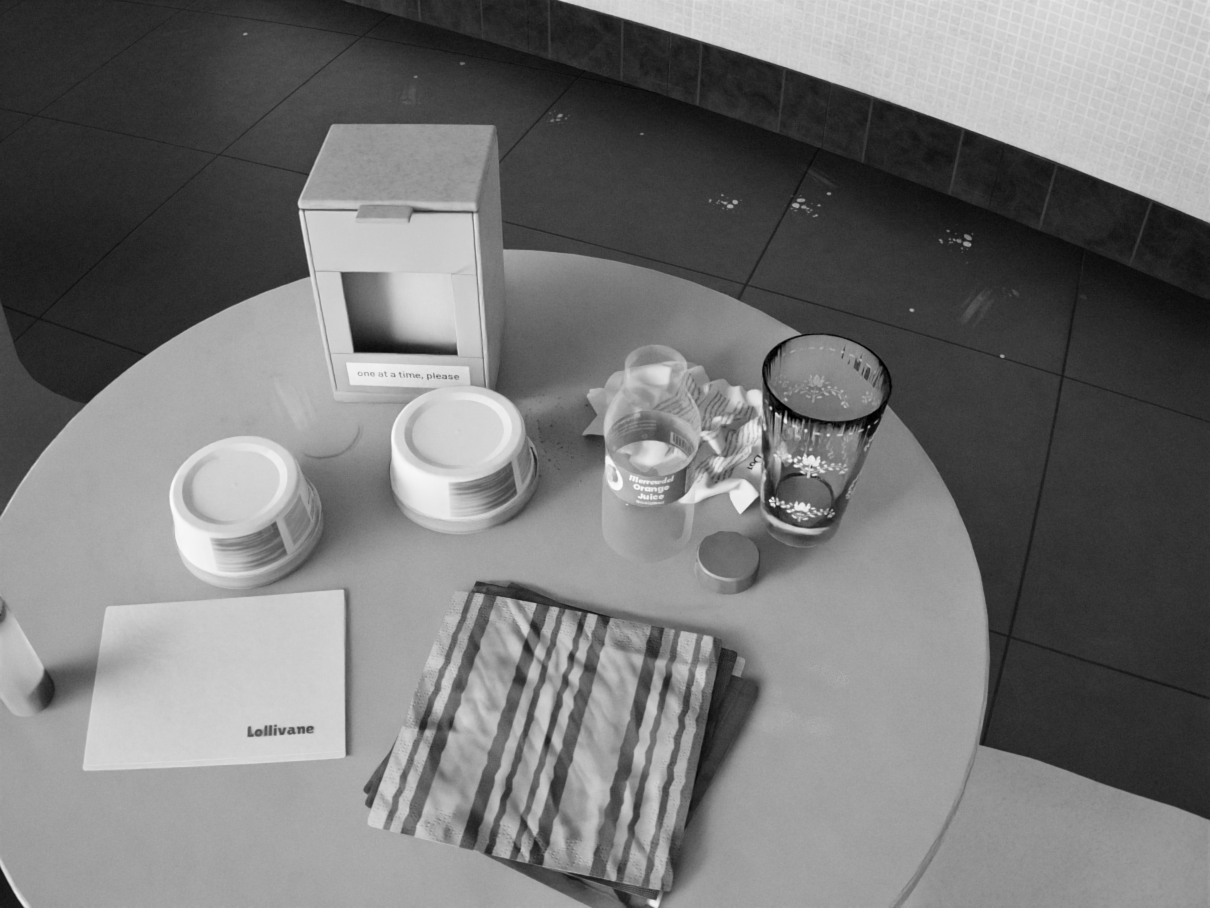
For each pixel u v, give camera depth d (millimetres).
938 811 657
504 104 2637
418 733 688
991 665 1609
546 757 678
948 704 708
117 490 822
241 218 2330
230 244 2269
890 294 2176
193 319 2110
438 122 2582
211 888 617
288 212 2343
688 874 632
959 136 2311
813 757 683
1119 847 942
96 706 695
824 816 656
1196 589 1697
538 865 633
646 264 2225
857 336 2091
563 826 647
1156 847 938
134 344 2063
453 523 791
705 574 761
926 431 1928
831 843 644
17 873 613
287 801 658
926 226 2332
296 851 636
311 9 3010
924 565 784
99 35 2955
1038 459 1887
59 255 2255
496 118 2593
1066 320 2137
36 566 771
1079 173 2203
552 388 899
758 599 764
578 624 745
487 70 2751
